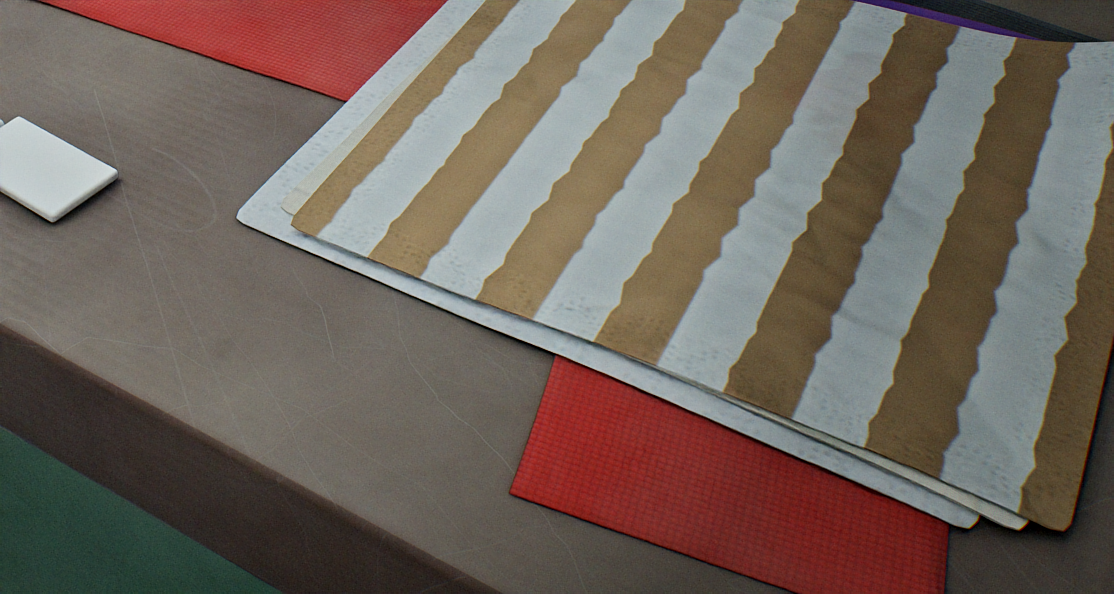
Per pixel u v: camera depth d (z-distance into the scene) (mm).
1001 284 339
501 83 417
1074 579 280
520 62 425
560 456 311
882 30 425
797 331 330
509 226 367
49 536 524
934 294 337
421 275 355
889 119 391
